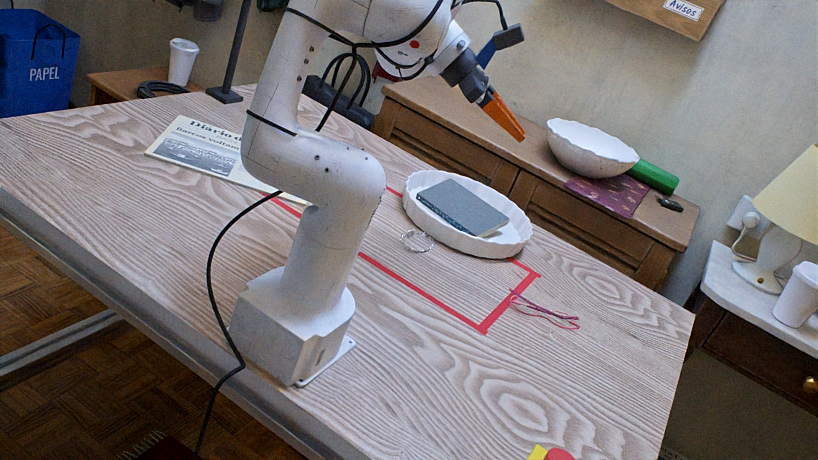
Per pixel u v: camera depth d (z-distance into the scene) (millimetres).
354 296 1038
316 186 762
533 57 1848
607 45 1754
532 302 1216
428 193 1397
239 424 1738
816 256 1669
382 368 917
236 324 837
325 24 759
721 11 1618
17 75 2335
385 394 875
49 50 2390
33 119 1152
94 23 2551
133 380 1740
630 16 1711
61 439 1526
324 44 2130
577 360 1105
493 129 1688
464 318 1093
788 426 1811
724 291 1475
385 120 1716
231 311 908
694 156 1733
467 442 853
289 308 831
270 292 847
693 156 1734
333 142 776
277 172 763
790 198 1464
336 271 815
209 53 2345
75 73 2671
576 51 1793
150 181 1114
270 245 1077
